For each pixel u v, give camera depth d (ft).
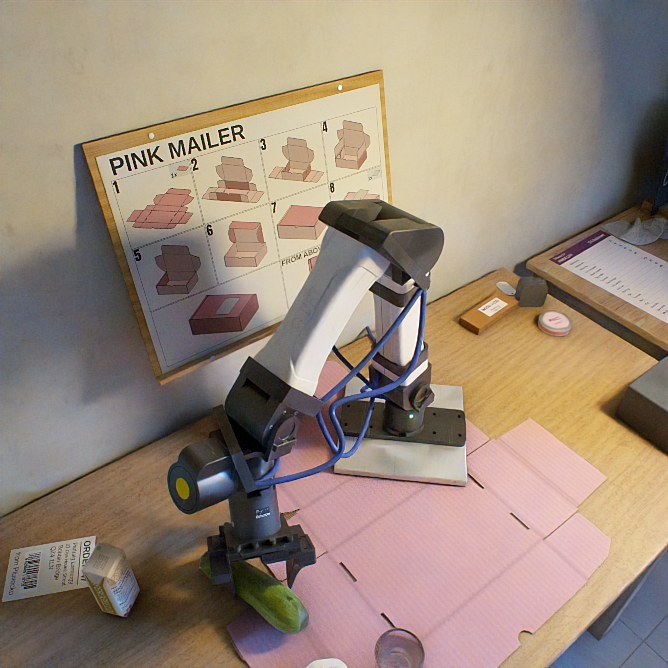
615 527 2.844
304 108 2.708
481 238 4.220
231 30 2.357
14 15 1.896
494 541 2.778
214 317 2.819
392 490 2.986
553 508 2.912
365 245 2.071
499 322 3.985
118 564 2.347
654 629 4.925
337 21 2.621
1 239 2.246
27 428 2.763
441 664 2.370
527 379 3.588
